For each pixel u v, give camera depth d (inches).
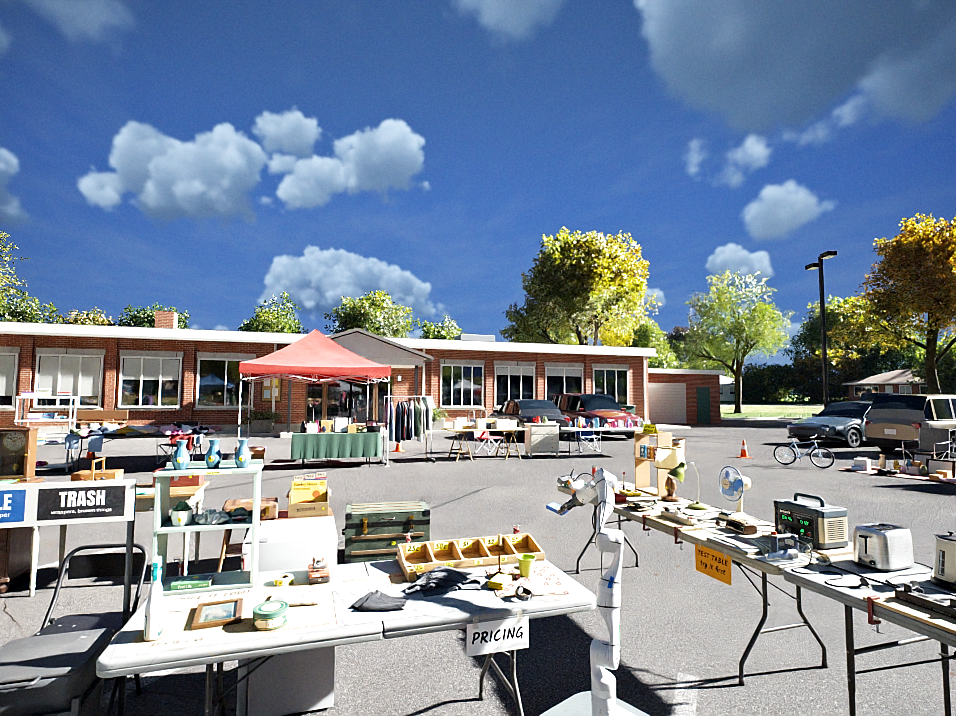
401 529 192.30
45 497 80.49
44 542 212.54
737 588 166.85
